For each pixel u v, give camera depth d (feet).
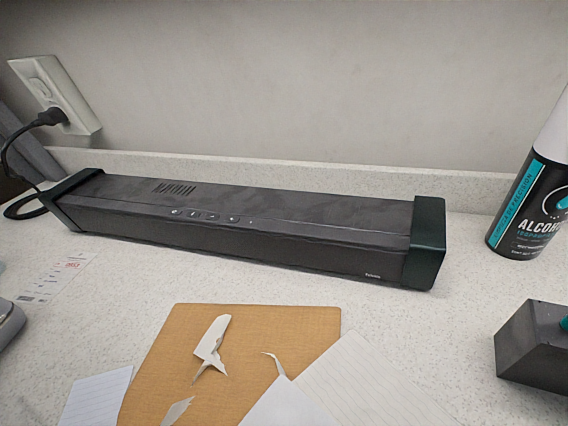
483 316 0.915
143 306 1.076
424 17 0.910
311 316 0.961
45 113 1.465
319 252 1.008
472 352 0.835
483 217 1.256
